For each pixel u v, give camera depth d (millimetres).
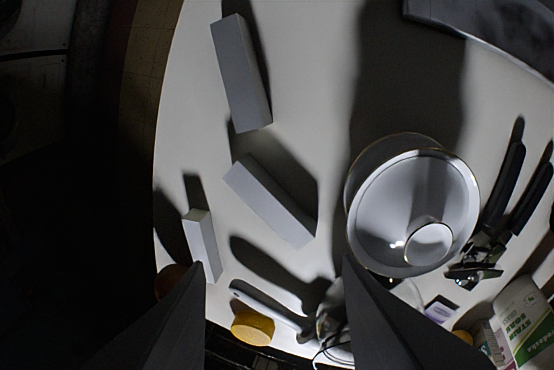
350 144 180
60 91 959
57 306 2358
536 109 106
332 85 164
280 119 186
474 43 110
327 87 165
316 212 214
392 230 126
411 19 119
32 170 943
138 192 1499
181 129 213
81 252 2562
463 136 147
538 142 116
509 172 131
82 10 726
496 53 105
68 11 681
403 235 122
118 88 1171
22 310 1785
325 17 140
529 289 146
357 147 180
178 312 65
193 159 224
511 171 129
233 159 213
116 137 1344
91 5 759
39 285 2111
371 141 174
